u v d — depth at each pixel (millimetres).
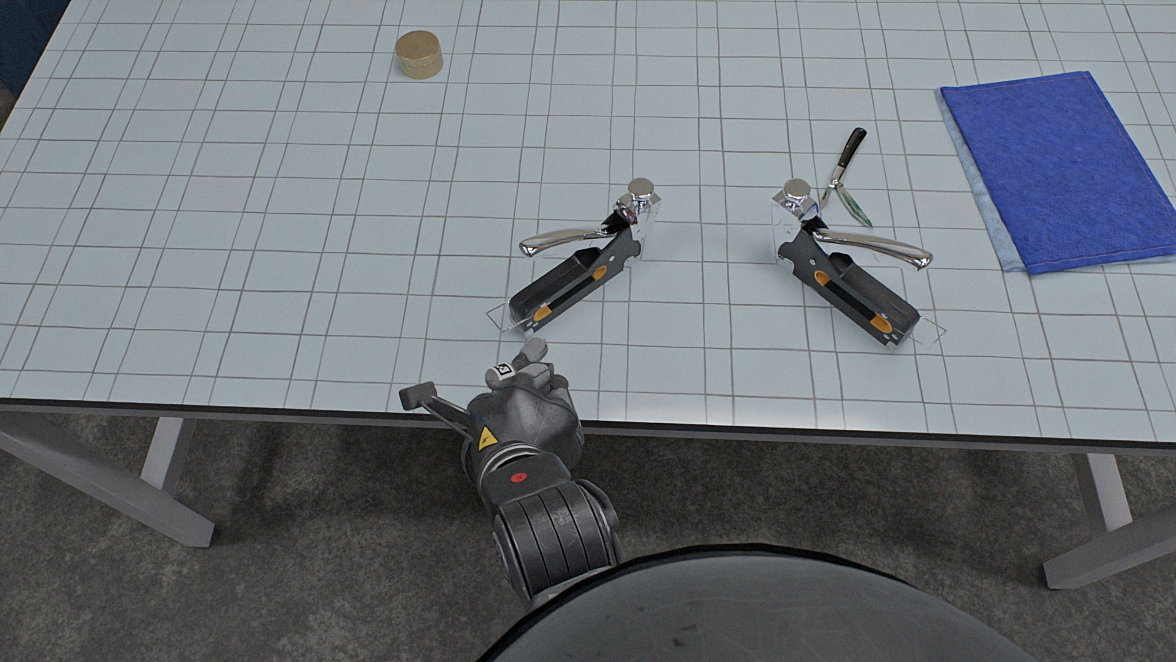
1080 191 867
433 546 1439
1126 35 1000
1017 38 1004
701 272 853
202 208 921
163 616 1397
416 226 897
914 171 908
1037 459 1475
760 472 1483
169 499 1301
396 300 850
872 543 1413
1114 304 816
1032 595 1360
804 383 786
